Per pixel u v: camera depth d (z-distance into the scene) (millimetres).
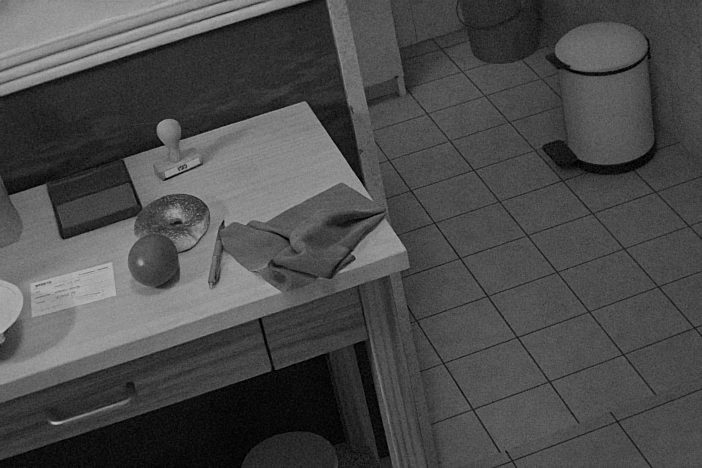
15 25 1891
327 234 1733
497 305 2881
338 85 2083
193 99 2025
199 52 1993
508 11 3593
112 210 1876
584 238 3013
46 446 2239
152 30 1942
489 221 3125
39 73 1926
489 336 2806
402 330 2325
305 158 1924
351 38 2043
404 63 3786
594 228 3036
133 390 1707
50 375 1650
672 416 2527
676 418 2521
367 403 2388
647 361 2661
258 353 1757
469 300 2911
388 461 2456
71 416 1685
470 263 3013
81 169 2025
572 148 3223
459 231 3114
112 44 1935
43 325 1715
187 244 1784
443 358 2776
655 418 2531
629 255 2937
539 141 3356
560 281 2908
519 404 2630
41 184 2018
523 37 3654
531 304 2864
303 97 2076
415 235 3131
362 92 2091
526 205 3150
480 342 2796
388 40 3534
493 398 2656
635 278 2872
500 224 3109
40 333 1702
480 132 3434
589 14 3527
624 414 2555
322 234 1728
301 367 2311
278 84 2054
